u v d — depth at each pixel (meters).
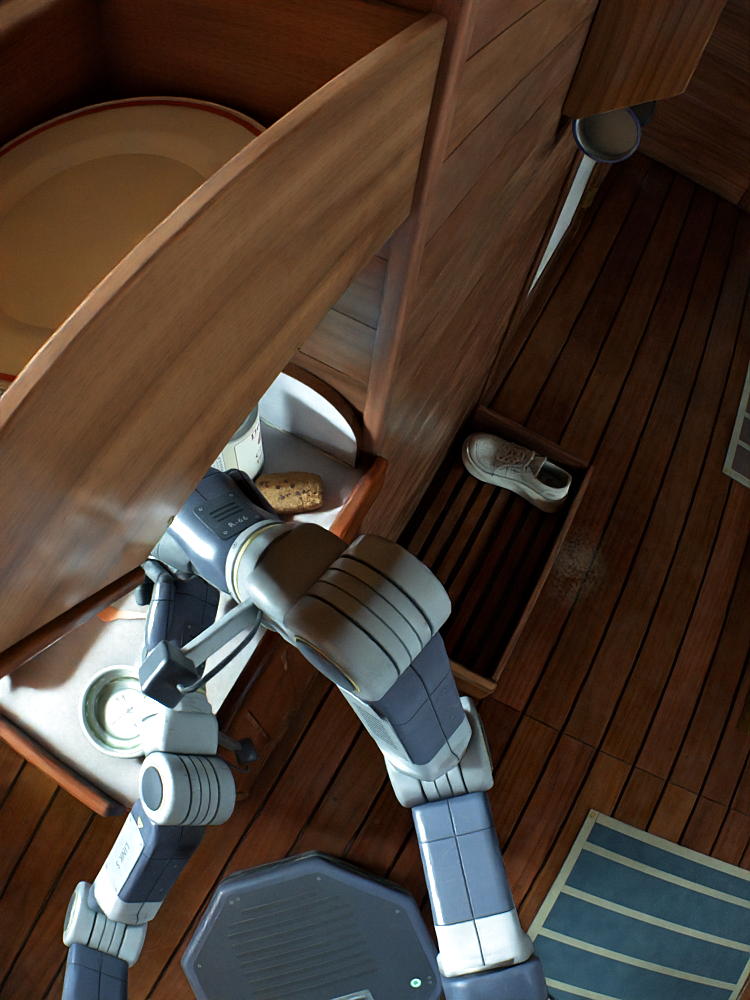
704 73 2.154
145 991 1.199
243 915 1.126
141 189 0.397
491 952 0.475
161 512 0.327
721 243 2.455
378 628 0.335
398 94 0.319
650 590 1.796
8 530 0.205
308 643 0.340
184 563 0.444
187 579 0.611
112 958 0.577
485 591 1.713
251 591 0.382
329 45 0.354
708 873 1.479
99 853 1.333
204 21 0.367
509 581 1.732
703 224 2.487
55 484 0.223
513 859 1.464
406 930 1.155
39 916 1.234
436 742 0.460
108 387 0.228
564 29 0.544
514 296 1.431
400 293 0.532
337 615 0.334
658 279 2.295
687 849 1.504
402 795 0.570
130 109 0.412
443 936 0.492
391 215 0.423
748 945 1.390
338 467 0.798
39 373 0.191
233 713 0.637
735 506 1.945
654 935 1.398
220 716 0.632
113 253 0.372
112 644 0.678
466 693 1.624
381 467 0.766
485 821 0.559
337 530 0.728
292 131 0.251
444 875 0.529
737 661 1.740
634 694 1.670
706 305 2.281
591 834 1.504
